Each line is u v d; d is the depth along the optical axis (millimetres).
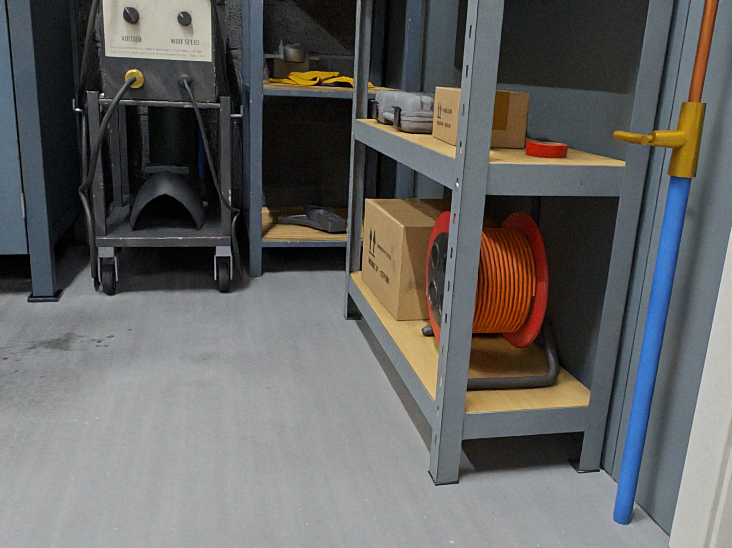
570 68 1245
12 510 981
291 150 2526
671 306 982
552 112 1312
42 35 1816
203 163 2262
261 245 2091
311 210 2291
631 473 995
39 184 1732
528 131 1411
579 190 1004
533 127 1389
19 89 1663
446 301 1031
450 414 1062
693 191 934
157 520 976
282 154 2523
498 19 908
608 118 1129
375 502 1042
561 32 1274
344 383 1429
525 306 1166
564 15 1263
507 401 1116
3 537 926
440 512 1026
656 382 1018
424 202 1654
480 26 906
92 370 1429
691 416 945
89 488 1040
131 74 1701
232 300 1892
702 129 865
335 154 2564
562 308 1285
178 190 1901
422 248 1415
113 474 1078
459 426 1072
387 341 1385
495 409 1087
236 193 2526
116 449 1147
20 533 935
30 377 1384
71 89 2197
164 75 1746
